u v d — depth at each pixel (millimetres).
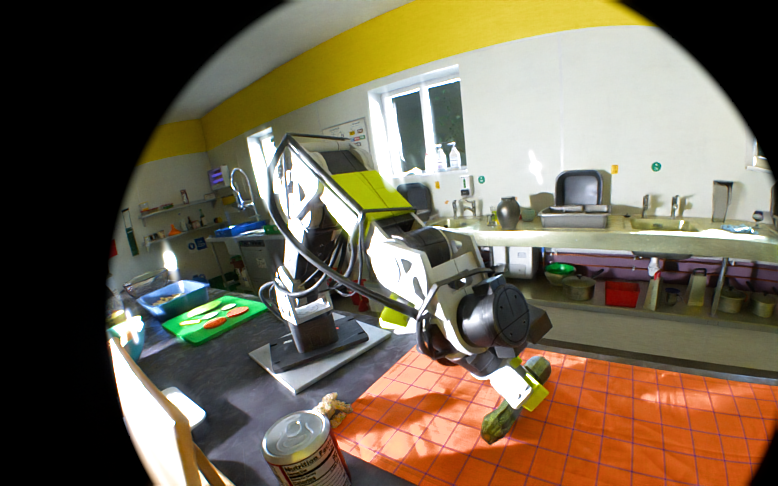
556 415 378
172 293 1023
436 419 394
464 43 2076
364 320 696
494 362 345
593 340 2045
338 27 2327
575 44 1771
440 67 2229
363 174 333
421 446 356
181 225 3895
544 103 2025
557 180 2091
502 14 1874
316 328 551
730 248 1367
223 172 3998
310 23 2133
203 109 3564
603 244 1671
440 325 282
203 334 690
